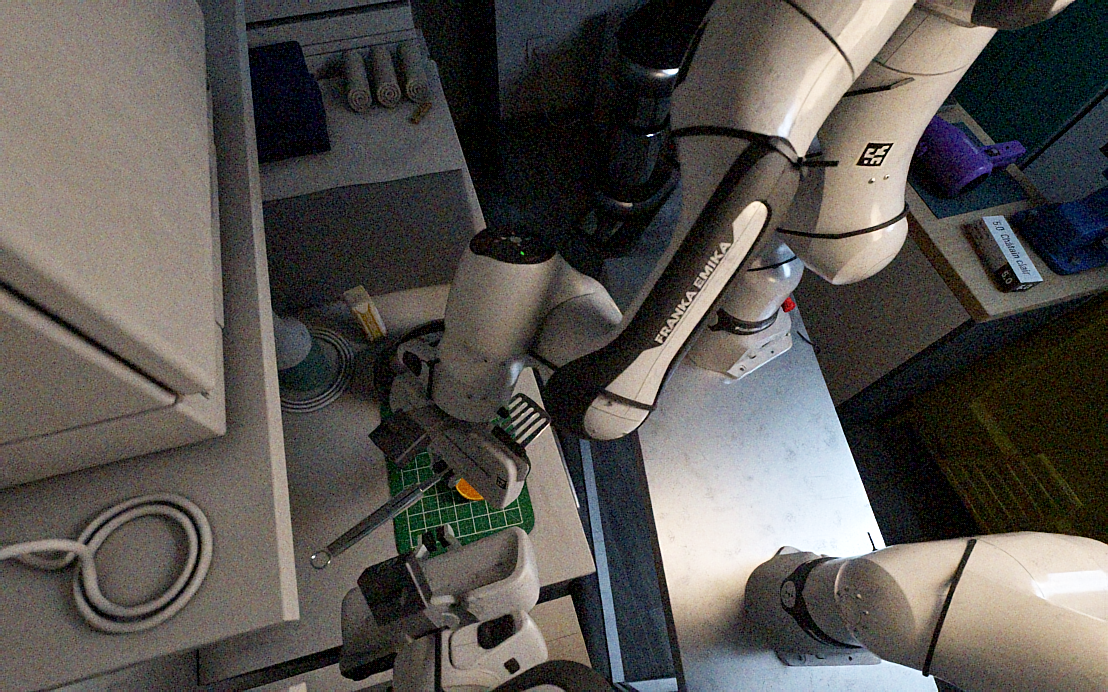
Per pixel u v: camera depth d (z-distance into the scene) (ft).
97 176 0.740
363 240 3.045
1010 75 5.712
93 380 0.810
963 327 3.119
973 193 3.325
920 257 3.279
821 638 1.982
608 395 1.175
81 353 0.750
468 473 1.724
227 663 2.137
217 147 1.512
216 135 1.533
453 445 1.710
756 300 2.371
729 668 2.317
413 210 3.143
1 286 0.629
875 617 1.313
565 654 2.158
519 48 6.909
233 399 1.179
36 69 0.669
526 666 1.266
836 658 2.309
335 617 2.212
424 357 1.515
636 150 5.991
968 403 4.575
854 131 1.544
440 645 1.166
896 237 1.761
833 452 2.741
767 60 0.912
